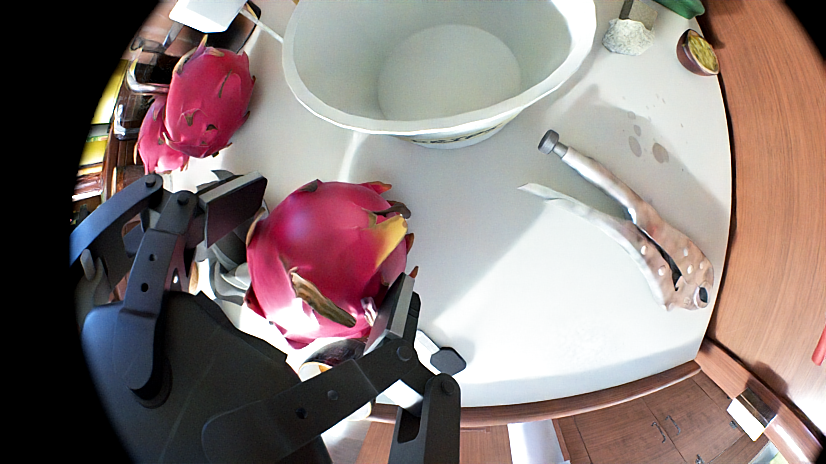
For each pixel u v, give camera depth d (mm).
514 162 152
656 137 144
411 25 113
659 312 183
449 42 126
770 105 72
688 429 634
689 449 528
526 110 143
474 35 125
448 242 166
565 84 137
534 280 173
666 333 190
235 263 139
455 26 122
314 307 78
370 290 100
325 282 85
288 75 57
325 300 79
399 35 117
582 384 201
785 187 86
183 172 140
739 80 100
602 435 803
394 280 116
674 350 197
